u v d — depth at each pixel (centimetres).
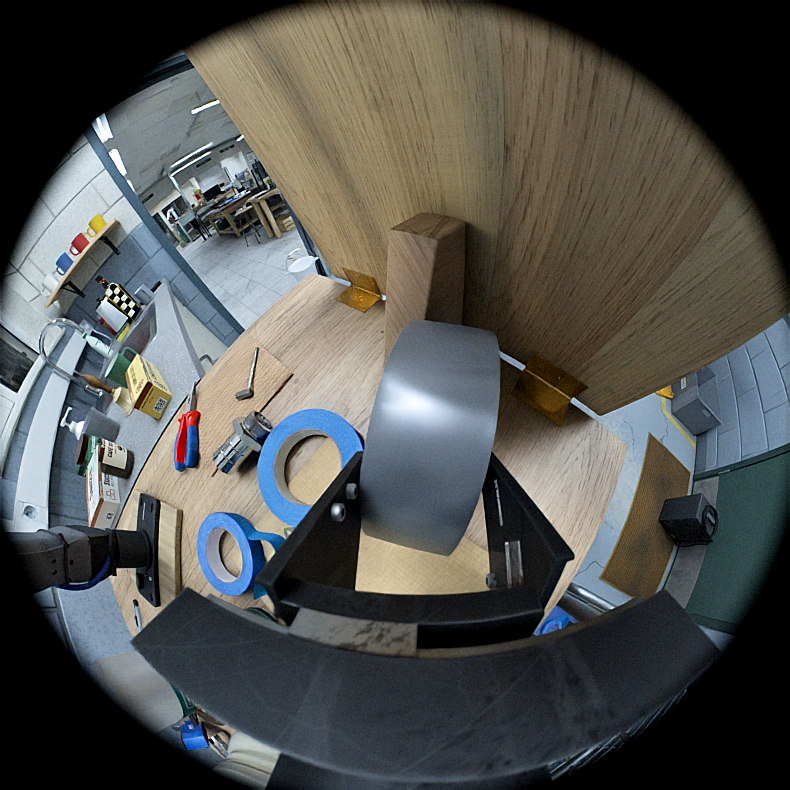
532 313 16.6
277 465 21.6
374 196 14.7
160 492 23.5
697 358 6.4
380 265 24.9
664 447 84.7
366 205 16.3
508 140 5.8
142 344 64.2
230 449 20.8
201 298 110.2
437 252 12.1
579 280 10.7
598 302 10.8
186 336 43.4
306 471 22.4
